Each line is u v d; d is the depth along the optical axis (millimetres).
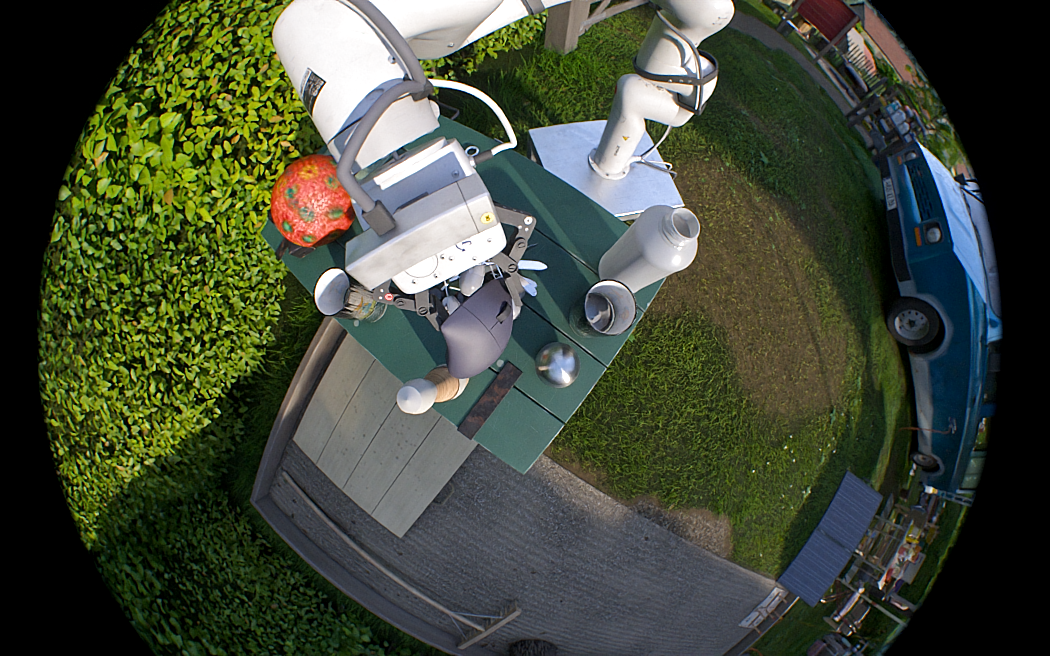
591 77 1079
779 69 1119
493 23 146
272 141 487
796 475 994
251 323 812
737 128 1063
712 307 1031
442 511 1001
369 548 992
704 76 267
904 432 954
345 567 985
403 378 465
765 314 1029
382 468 981
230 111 316
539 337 467
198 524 596
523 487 1005
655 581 978
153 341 367
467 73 1083
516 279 257
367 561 988
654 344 1020
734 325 1028
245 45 194
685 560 981
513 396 464
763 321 1028
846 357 1016
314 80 81
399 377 466
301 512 997
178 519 536
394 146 126
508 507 1001
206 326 599
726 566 974
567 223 474
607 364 465
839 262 1040
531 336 467
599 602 976
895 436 974
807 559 870
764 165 1061
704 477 1004
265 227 479
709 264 1038
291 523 979
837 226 1050
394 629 970
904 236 576
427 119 132
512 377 462
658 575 980
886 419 959
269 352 1033
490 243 209
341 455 982
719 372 1021
